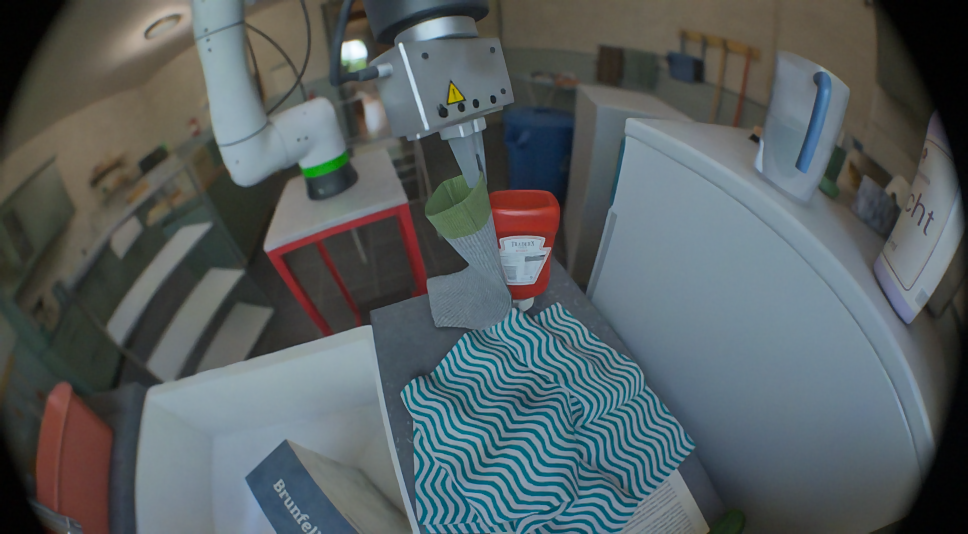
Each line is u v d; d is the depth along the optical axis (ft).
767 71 2.268
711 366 0.764
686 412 0.909
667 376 1.010
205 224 3.606
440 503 0.745
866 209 0.363
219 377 1.243
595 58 6.385
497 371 1.092
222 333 4.854
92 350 2.879
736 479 0.604
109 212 4.840
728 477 0.647
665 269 0.916
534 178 6.553
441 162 9.991
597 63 6.142
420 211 7.641
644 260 1.017
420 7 0.441
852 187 0.731
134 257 5.501
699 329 0.804
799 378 0.405
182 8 2.489
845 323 0.262
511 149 6.449
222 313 5.522
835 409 0.261
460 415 0.925
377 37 0.541
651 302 1.035
